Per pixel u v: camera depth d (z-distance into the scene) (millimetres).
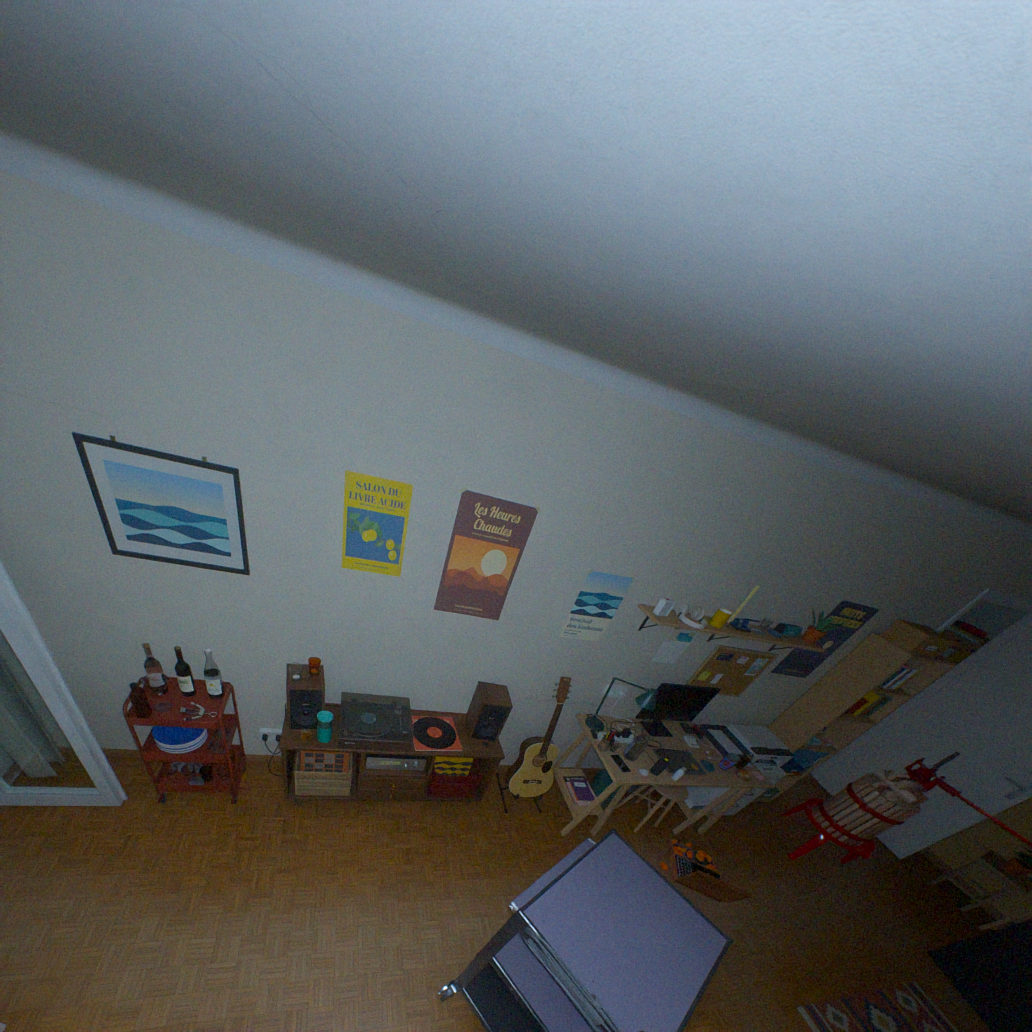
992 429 752
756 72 225
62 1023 1638
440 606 2164
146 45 403
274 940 2037
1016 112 202
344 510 1762
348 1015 1886
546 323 1162
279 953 2001
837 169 273
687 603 2411
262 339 1352
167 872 2147
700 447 1803
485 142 377
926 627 2747
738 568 2290
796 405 1147
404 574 2013
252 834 2415
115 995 1739
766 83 230
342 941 2109
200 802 2484
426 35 275
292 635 2159
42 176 1072
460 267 857
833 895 3212
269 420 1506
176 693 2163
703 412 1703
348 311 1337
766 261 422
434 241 735
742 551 2216
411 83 329
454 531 1899
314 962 2009
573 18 229
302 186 673
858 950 2876
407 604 2133
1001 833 3466
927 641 2600
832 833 3245
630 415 1673
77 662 2079
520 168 401
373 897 2315
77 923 1891
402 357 1438
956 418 758
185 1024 1726
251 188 785
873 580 2506
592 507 1919
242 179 745
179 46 386
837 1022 2436
